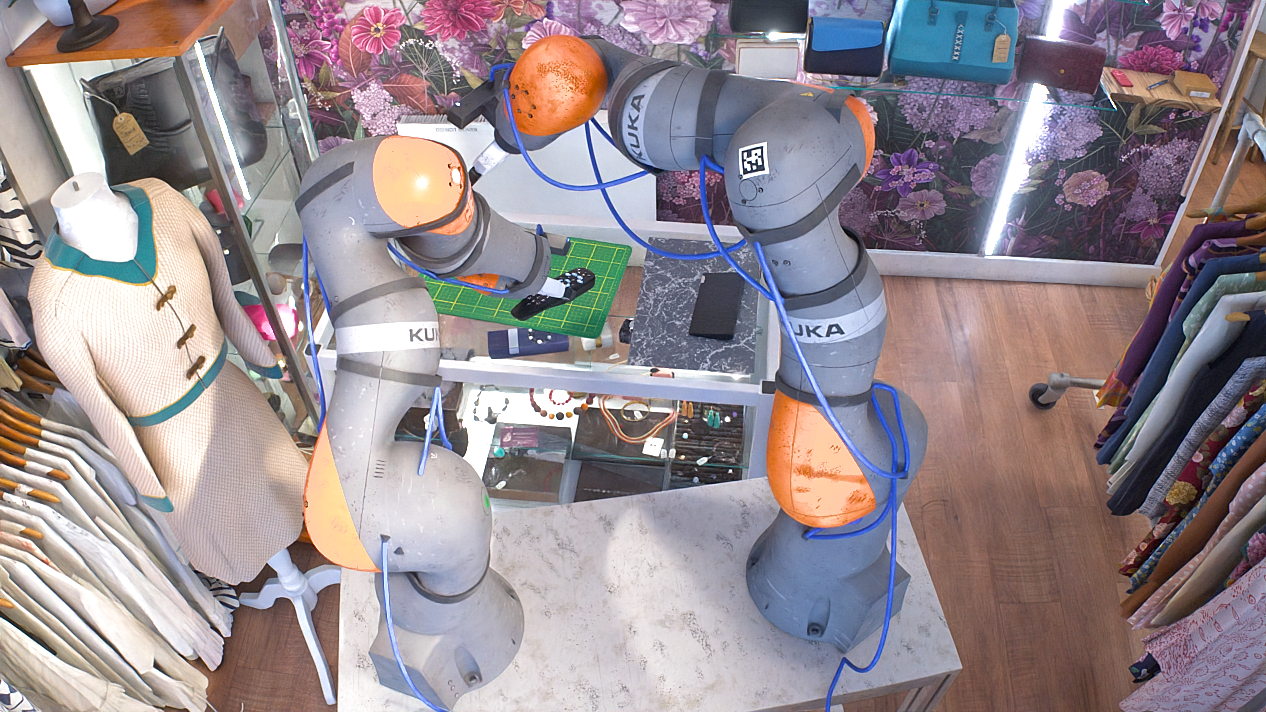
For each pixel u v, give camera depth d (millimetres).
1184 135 2783
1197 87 2500
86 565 1857
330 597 2475
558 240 1689
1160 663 1716
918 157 2967
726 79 1090
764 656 1402
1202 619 1574
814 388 977
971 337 3124
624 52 1248
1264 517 1522
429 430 1152
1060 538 2558
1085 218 3088
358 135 3033
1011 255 3244
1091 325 3155
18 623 1617
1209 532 1774
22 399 1849
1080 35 2570
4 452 1652
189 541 1821
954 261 3268
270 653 2350
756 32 2507
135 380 1465
